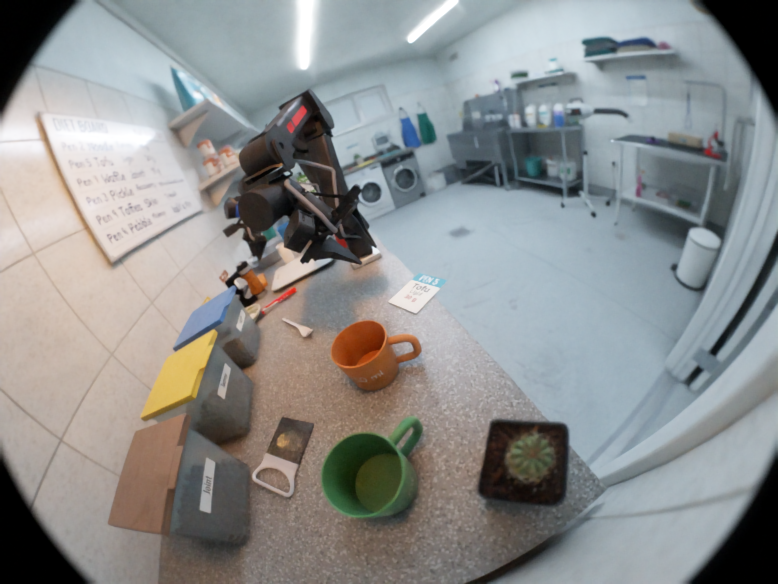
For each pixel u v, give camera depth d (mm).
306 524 183
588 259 1494
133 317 358
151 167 531
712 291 405
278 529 179
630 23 659
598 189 2134
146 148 508
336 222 385
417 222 3132
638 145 1060
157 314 441
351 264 659
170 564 116
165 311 474
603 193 2091
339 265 682
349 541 161
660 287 1003
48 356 133
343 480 199
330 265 705
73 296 212
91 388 195
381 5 1289
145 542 123
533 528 124
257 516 194
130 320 347
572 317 1202
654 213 1523
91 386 197
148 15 367
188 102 698
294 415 319
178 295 551
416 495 189
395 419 271
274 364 429
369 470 223
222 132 1199
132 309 363
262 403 355
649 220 1489
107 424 195
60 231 195
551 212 2213
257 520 190
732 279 306
